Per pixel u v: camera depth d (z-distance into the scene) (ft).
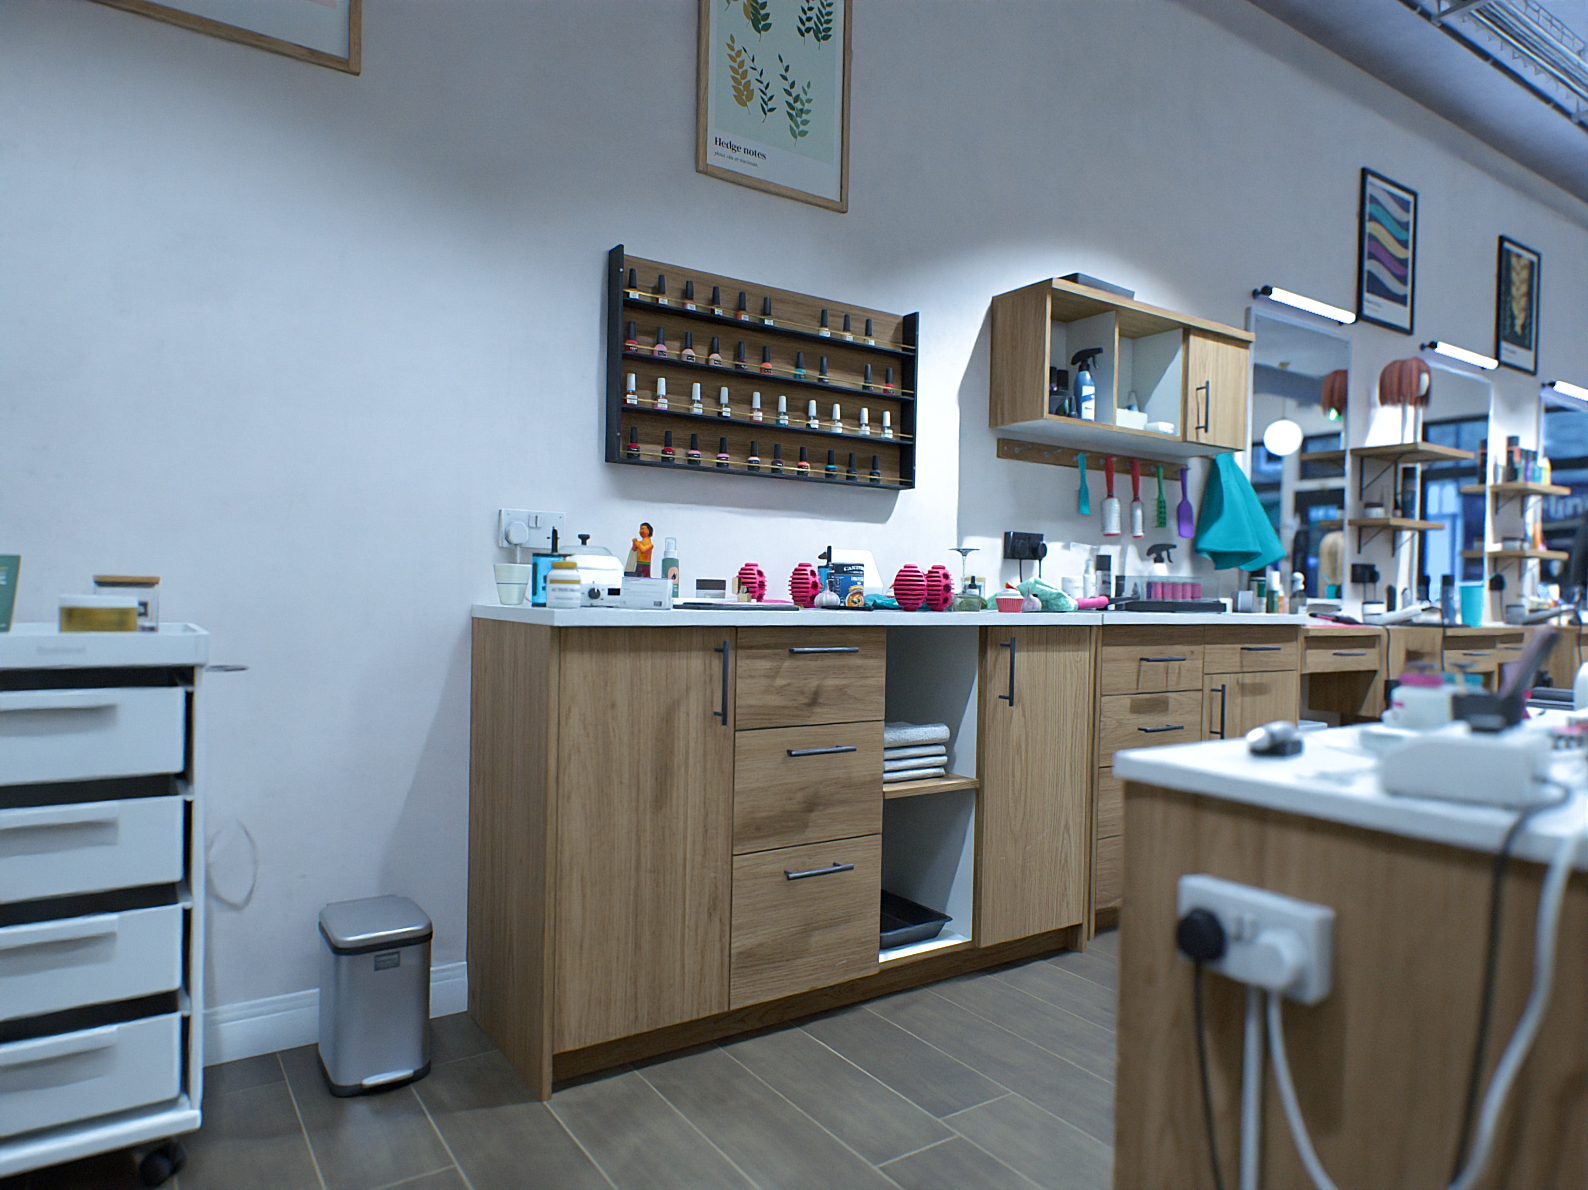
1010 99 10.179
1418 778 3.055
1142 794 3.799
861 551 8.810
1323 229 13.491
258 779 6.544
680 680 6.466
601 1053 6.438
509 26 7.332
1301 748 3.918
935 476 9.744
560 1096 6.087
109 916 4.877
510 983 6.509
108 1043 4.865
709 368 8.153
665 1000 6.463
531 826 6.208
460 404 7.205
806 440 8.868
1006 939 8.191
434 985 7.154
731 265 8.419
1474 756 2.956
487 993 6.903
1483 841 2.825
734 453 8.462
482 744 7.042
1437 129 15.188
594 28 7.695
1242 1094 3.454
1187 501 11.630
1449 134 15.404
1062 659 8.482
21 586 5.835
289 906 6.666
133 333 6.106
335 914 6.364
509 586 6.991
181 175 6.223
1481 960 2.856
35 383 5.847
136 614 5.306
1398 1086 3.037
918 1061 6.641
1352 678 13.105
